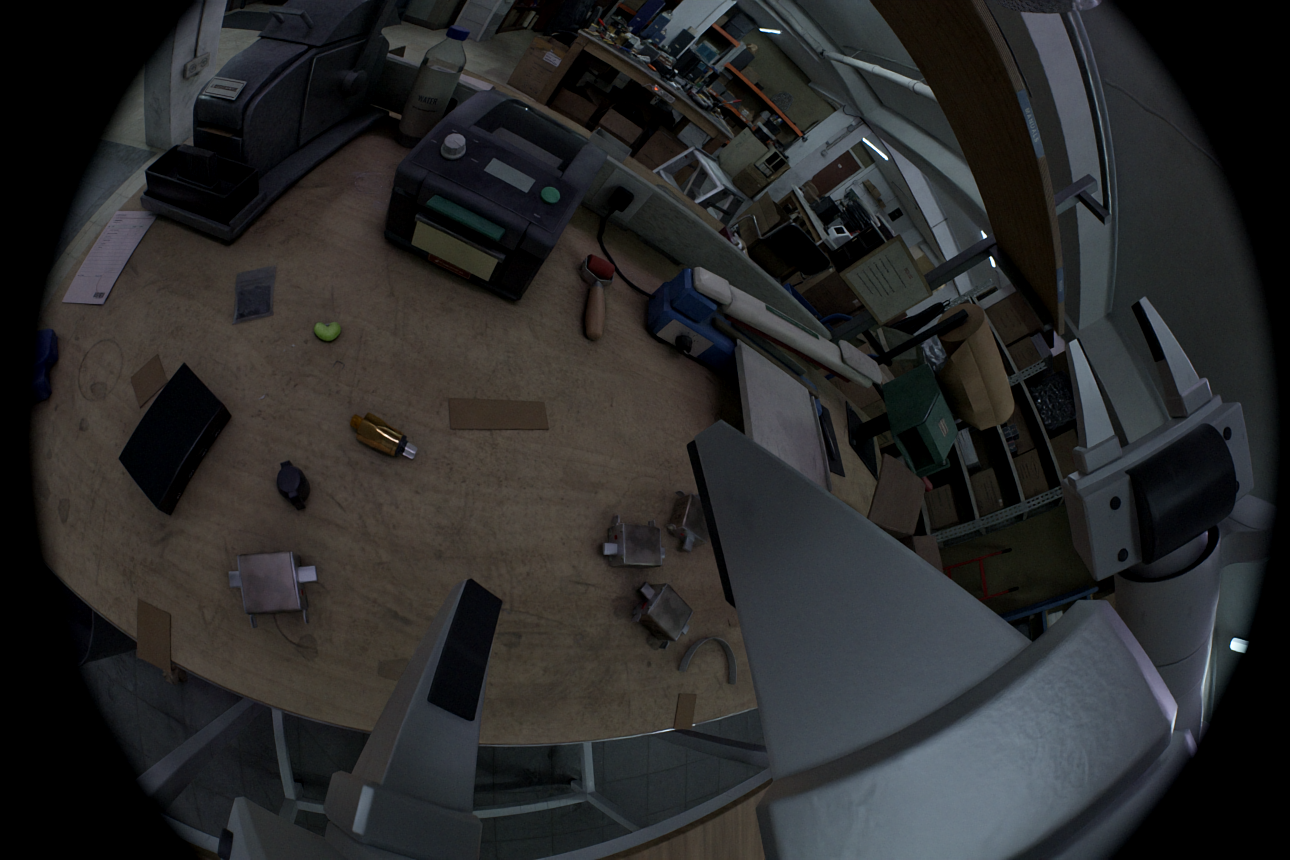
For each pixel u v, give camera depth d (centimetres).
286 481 19.0
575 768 91.1
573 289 51.8
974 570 236.6
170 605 9.4
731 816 29.9
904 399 90.6
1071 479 11.0
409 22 182.1
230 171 16.4
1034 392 193.5
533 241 35.2
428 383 33.3
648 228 67.3
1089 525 8.7
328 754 48.9
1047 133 65.6
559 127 41.7
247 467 18.8
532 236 34.8
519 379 40.6
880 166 615.5
